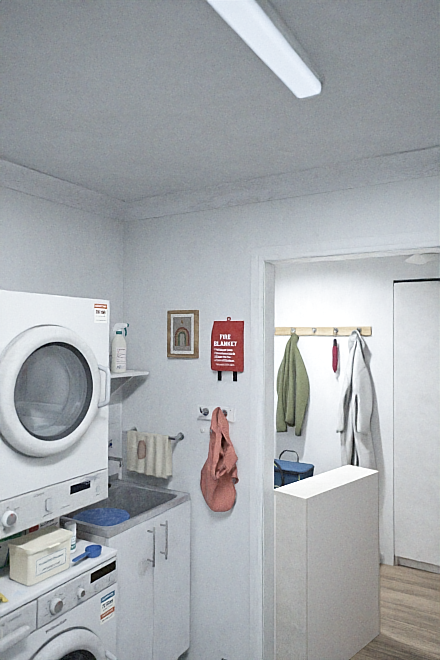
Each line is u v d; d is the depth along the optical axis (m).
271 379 2.516
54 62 1.403
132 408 2.871
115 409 2.857
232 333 2.507
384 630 2.972
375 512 2.919
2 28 1.254
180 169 2.274
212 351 2.561
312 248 2.315
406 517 3.757
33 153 2.094
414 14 1.191
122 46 1.322
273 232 2.435
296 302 4.222
